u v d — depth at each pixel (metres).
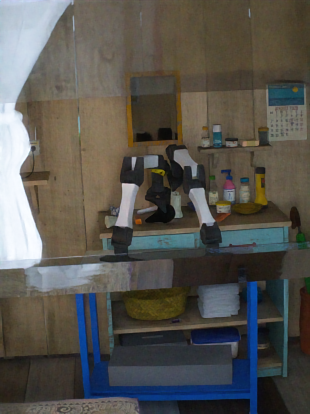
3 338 4.357
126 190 3.549
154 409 3.772
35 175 4.065
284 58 4.154
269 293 4.305
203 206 3.555
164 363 3.540
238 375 3.605
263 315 4.022
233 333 4.171
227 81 4.156
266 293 4.348
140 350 3.698
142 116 4.132
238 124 4.210
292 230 4.360
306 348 4.305
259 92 4.182
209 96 4.166
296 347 4.419
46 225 4.238
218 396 3.462
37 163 4.164
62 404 2.706
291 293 4.440
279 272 4.027
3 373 4.231
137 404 2.757
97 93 4.114
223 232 3.845
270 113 4.189
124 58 4.086
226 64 4.137
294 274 4.417
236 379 3.565
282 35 4.127
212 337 4.133
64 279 4.311
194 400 3.848
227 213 4.045
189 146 4.214
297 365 4.179
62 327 4.369
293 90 4.173
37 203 4.122
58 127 4.133
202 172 3.630
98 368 3.753
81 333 3.433
